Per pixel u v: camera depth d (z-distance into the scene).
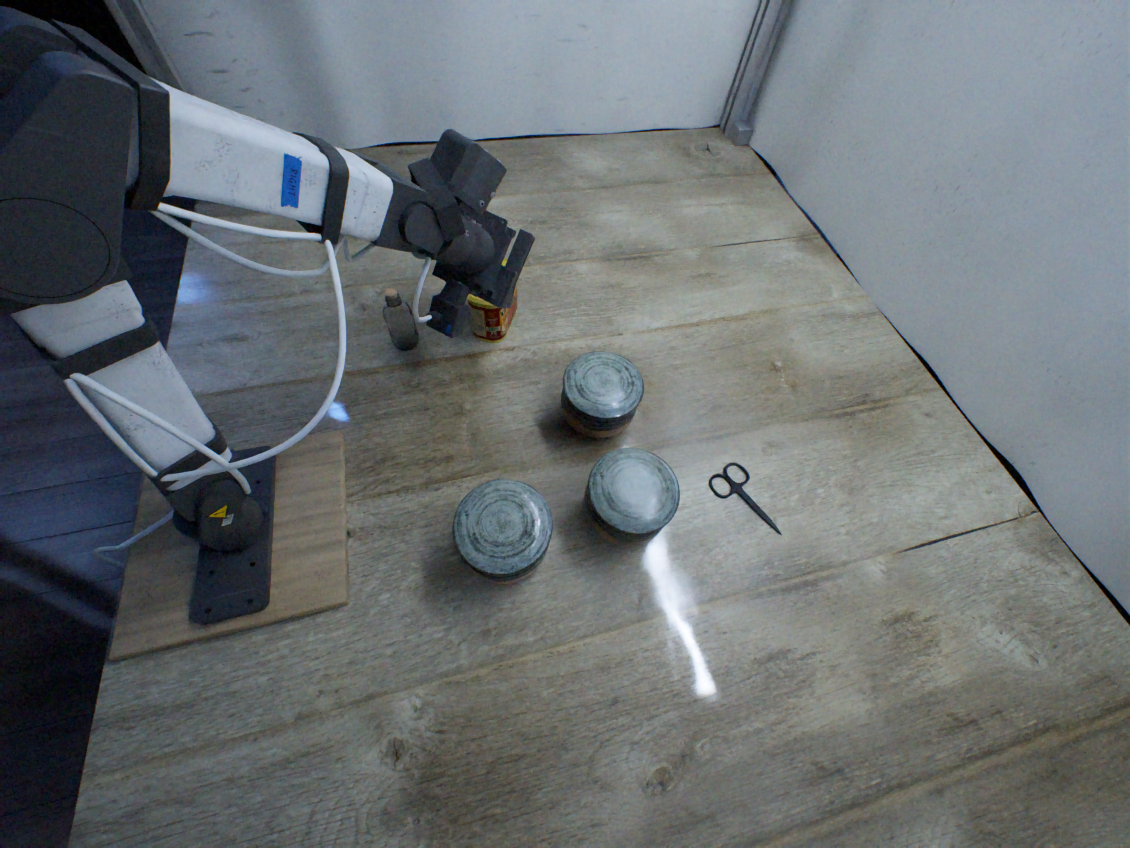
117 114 0.235
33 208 0.232
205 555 0.518
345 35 0.821
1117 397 0.573
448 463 0.626
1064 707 0.535
